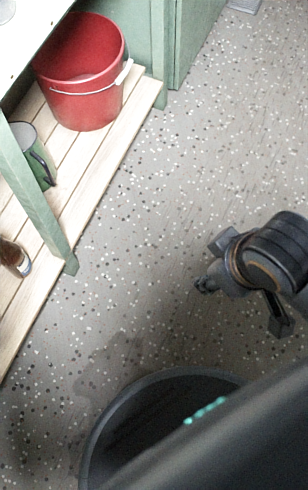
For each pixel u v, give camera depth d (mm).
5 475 1202
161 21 1278
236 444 115
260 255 421
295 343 1316
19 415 1265
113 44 1354
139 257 1439
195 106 1660
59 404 1274
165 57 1427
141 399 1026
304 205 1488
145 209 1503
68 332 1354
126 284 1406
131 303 1382
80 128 1419
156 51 1396
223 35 1796
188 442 140
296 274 413
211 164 1561
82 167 1391
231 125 1621
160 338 1337
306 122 1616
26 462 1215
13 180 871
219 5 1705
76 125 1405
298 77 1699
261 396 131
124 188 1537
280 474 110
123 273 1420
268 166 1550
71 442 1232
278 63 1729
